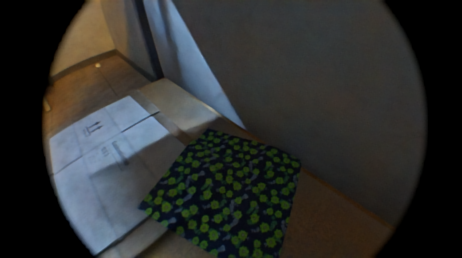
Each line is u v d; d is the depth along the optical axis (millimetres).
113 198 321
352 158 342
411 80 202
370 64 238
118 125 494
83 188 334
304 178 375
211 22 447
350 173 363
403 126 239
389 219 328
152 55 694
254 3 328
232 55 455
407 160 253
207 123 526
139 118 514
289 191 352
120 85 1148
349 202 326
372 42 221
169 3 542
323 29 263
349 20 228
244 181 373
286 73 362
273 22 322
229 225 305
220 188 352
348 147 337
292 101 387
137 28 884
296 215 316
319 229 293
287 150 486
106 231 270
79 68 1480
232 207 331
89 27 1382
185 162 385
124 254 251
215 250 274
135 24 879
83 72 1414
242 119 575
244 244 280
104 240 257
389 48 207
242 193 353
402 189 280
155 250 273
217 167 379
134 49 1124
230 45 441
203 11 446
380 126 269
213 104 673
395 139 258
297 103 380
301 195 346
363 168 332
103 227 275
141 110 546
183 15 521
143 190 336
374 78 243
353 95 281
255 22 351
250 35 379
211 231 298
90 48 1483
